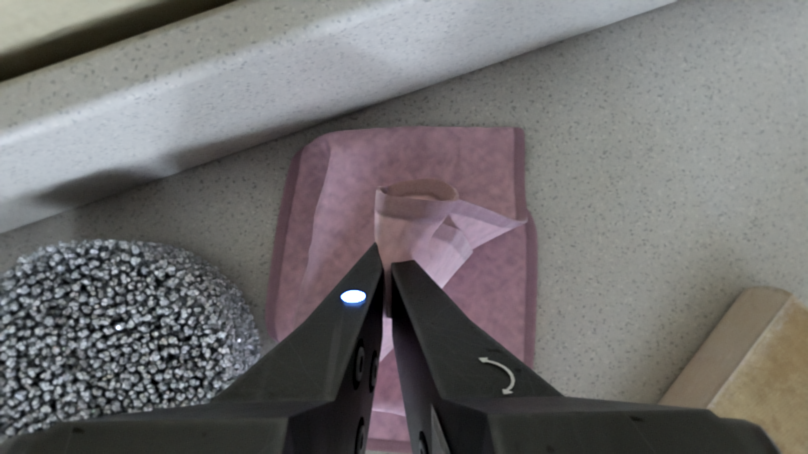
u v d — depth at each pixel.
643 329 0.238
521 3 0.181
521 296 0.238
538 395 0.073
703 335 0.238
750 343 0.210
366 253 0.118
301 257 0.241
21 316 0.197
